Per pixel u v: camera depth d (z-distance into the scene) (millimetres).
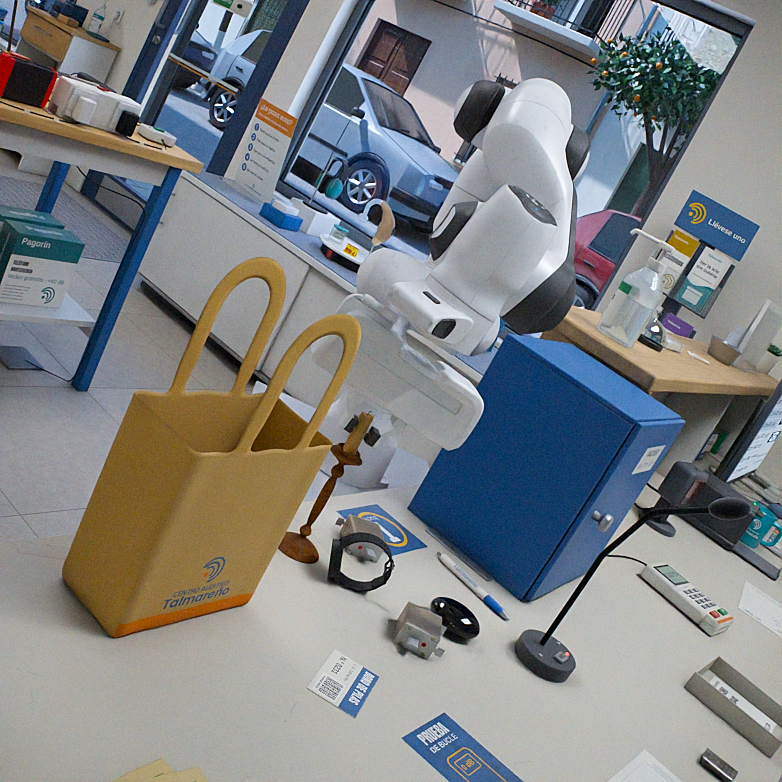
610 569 1495
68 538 839
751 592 1766
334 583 1018
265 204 3650
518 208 904
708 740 1091
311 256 3428
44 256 2597
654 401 1342
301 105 4242
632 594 1438
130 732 654
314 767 721
